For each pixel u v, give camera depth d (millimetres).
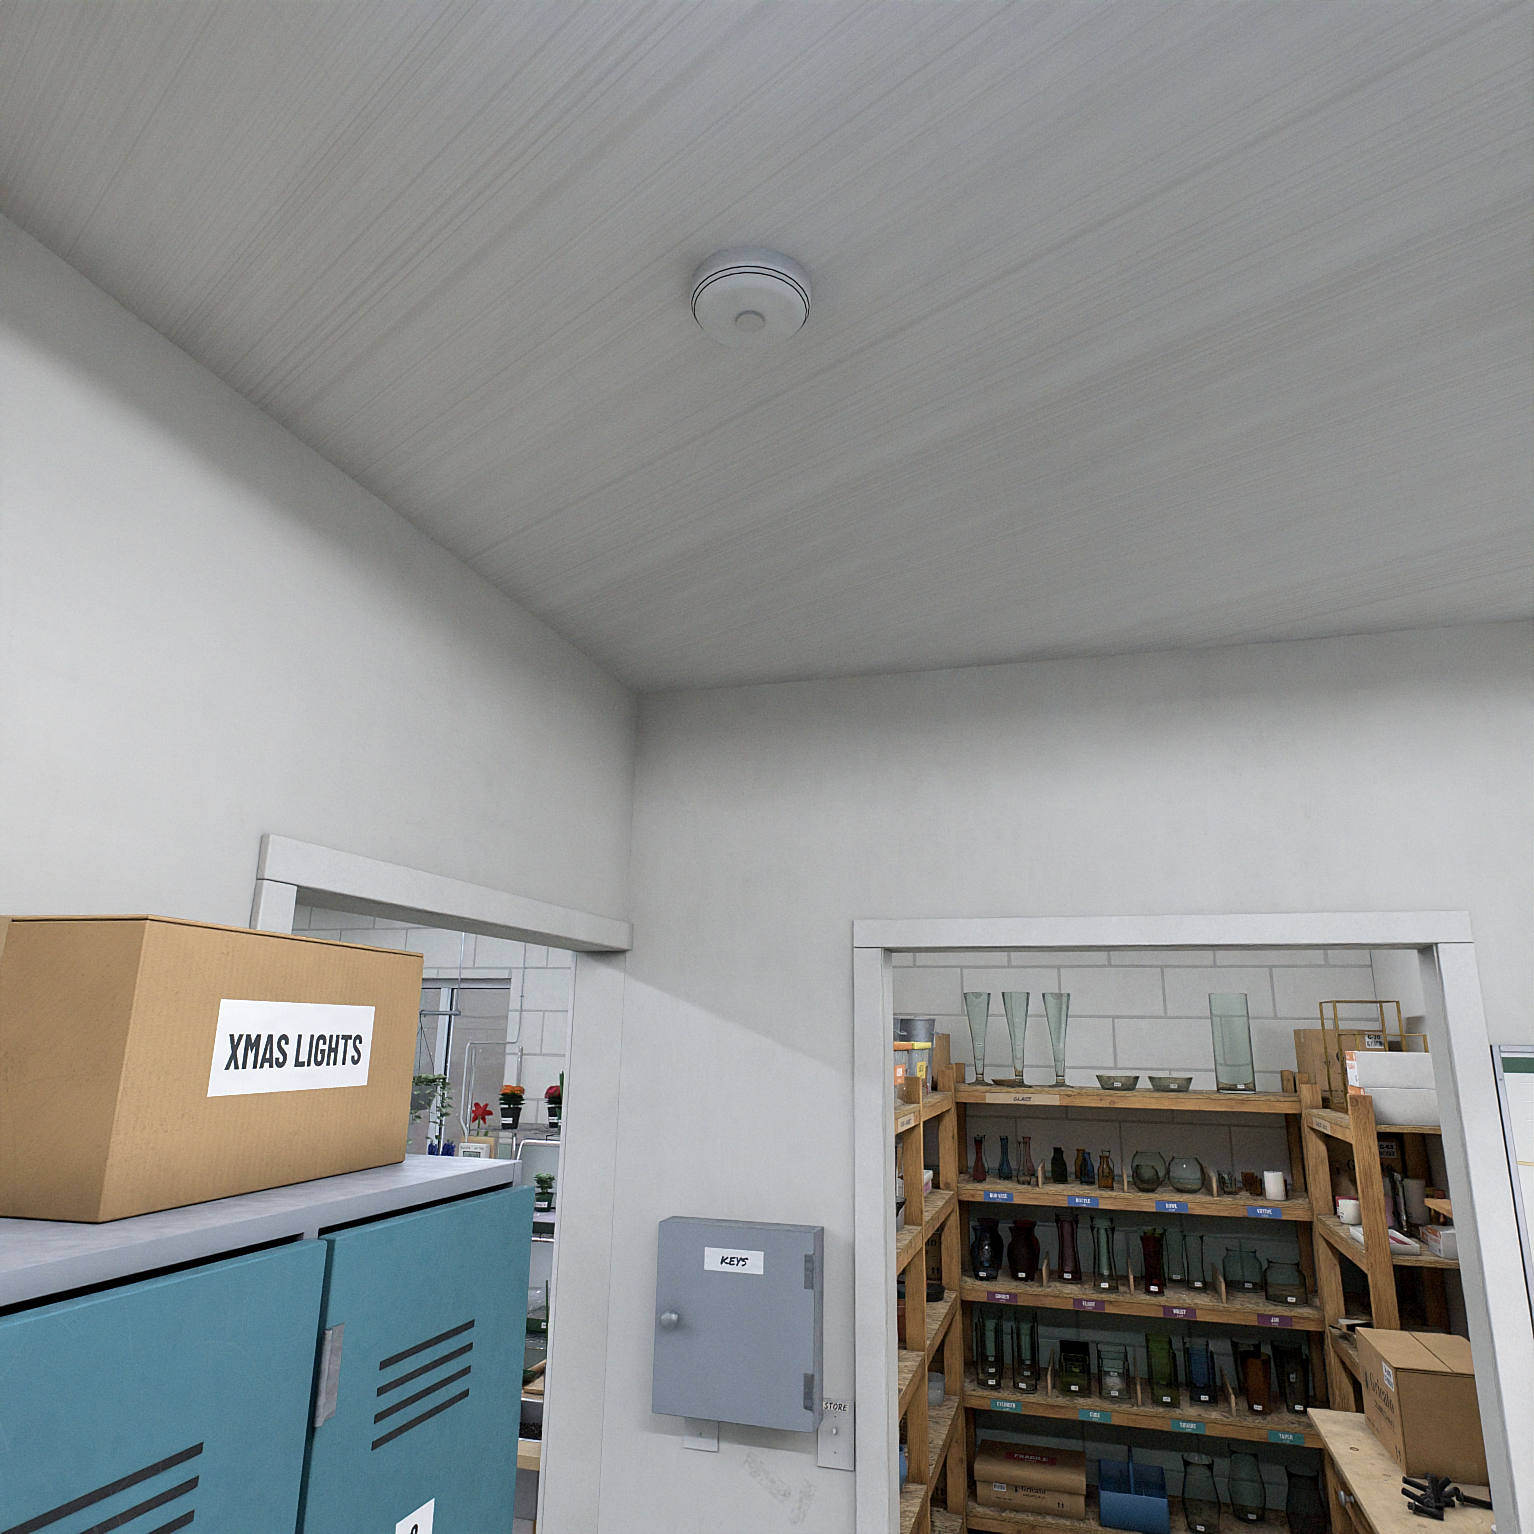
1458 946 1846
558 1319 2166
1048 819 2123
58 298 1084
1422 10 805
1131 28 823
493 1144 4921
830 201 998
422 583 1668
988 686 2227
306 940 883
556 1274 2192
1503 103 883
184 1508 620
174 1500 613
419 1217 849
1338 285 1098
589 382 1283
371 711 1528
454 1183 928
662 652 2192
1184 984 4676
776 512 1596
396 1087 1000
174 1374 618
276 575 1360
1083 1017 4766
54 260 1082
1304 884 1956
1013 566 1765
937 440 1396
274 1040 837
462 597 1775
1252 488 1504
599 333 1193
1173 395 1290
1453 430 1354
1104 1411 4009
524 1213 1002
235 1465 657
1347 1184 4002
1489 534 1628
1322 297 1116
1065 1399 4072
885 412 1335
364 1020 954
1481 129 908
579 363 1247
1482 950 1848
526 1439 2743
